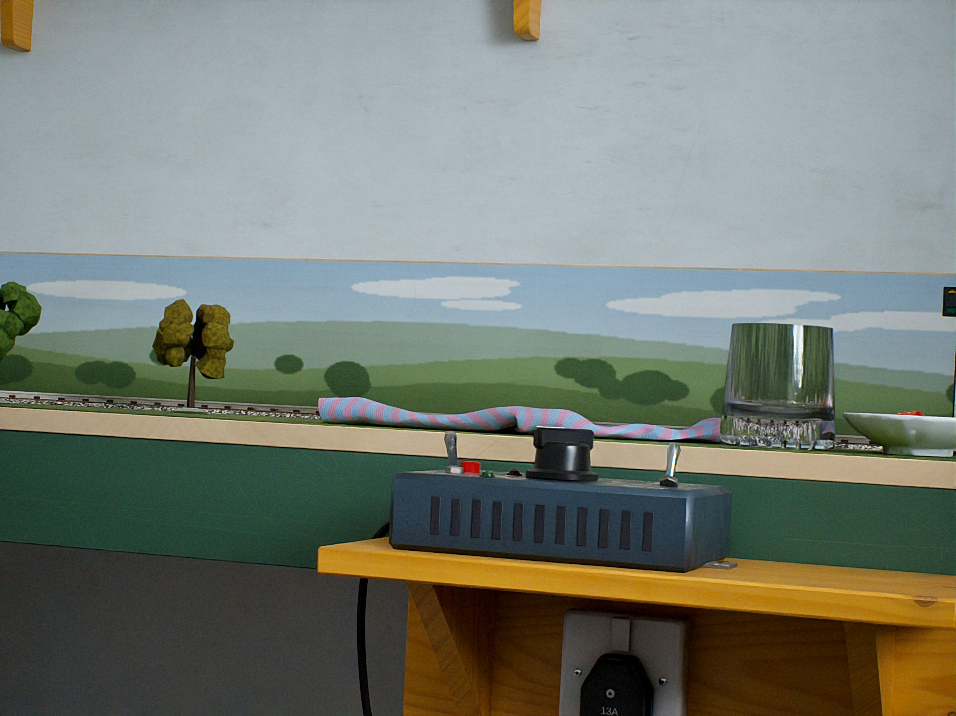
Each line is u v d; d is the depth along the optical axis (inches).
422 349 69.10
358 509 50.98
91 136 75.87
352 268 70.25
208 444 52.69
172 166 74.48
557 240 68.65
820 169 65.35
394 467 50.66
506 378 67.89
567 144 68.68
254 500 52.10
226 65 73.82
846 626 41.13
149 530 53.23
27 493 54.72
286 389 70.99
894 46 64.64
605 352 66.62
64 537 54.21
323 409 53.01
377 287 69.85
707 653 47.37
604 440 48.79
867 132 64.83
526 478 44.47
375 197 71.30
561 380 67.15
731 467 47.40
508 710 49.17
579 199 68.42
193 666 73.17
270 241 72.80
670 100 67.37
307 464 51.58
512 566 42.34
